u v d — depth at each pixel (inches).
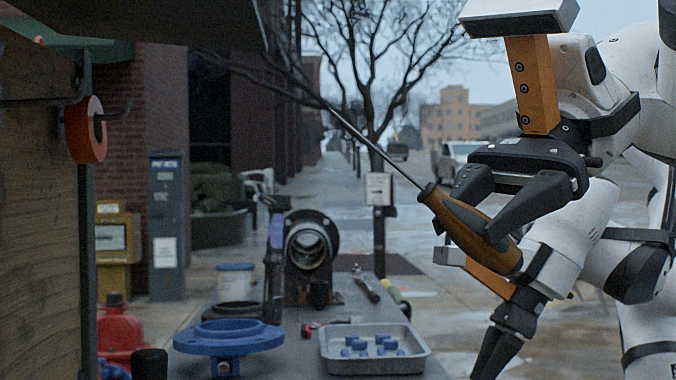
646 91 25.39
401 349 65.44
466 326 246.34
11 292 32.65
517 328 37.75
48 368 37.15
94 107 39.04
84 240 42.51
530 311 38.95
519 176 23.48
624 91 24.72
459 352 209.66
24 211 34.29
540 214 22.01
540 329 239.86
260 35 39.52
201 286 351.04
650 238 40.24
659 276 39.97
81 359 42.61
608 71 24.19
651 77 25.69
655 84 25.67
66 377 39.88
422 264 425.57
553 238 38.90
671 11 22.77
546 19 21.43
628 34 26.93
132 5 34.79
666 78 24.29
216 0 32.38
